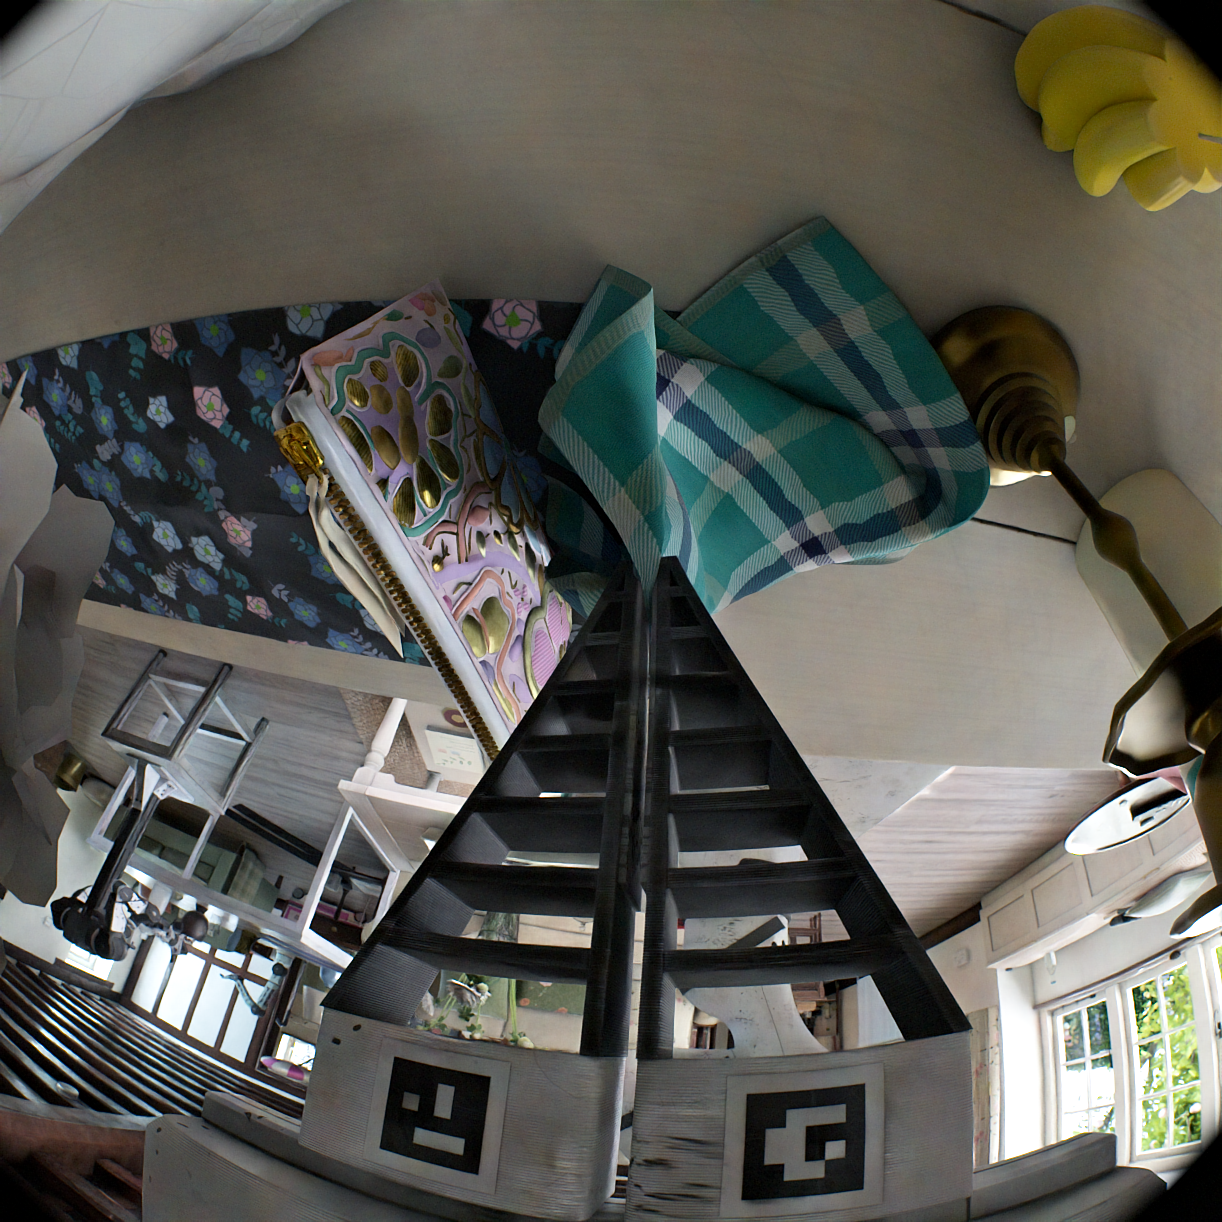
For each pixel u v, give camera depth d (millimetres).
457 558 144
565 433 112
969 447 142
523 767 94
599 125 121
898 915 59
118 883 1364
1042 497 173
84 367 185
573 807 81
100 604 315
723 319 154
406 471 124
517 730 94
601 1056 55
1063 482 116
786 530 194
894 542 168
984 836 2136
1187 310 107
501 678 161
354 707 1980
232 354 180
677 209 136
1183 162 50
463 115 121
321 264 156
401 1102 52
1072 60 54
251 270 157
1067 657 224
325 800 2737
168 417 202
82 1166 745
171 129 117
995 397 134
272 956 4785
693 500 184
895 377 144
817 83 103
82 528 53
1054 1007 2018
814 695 267
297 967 4864
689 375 158
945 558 201
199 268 156
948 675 245
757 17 92
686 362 157
